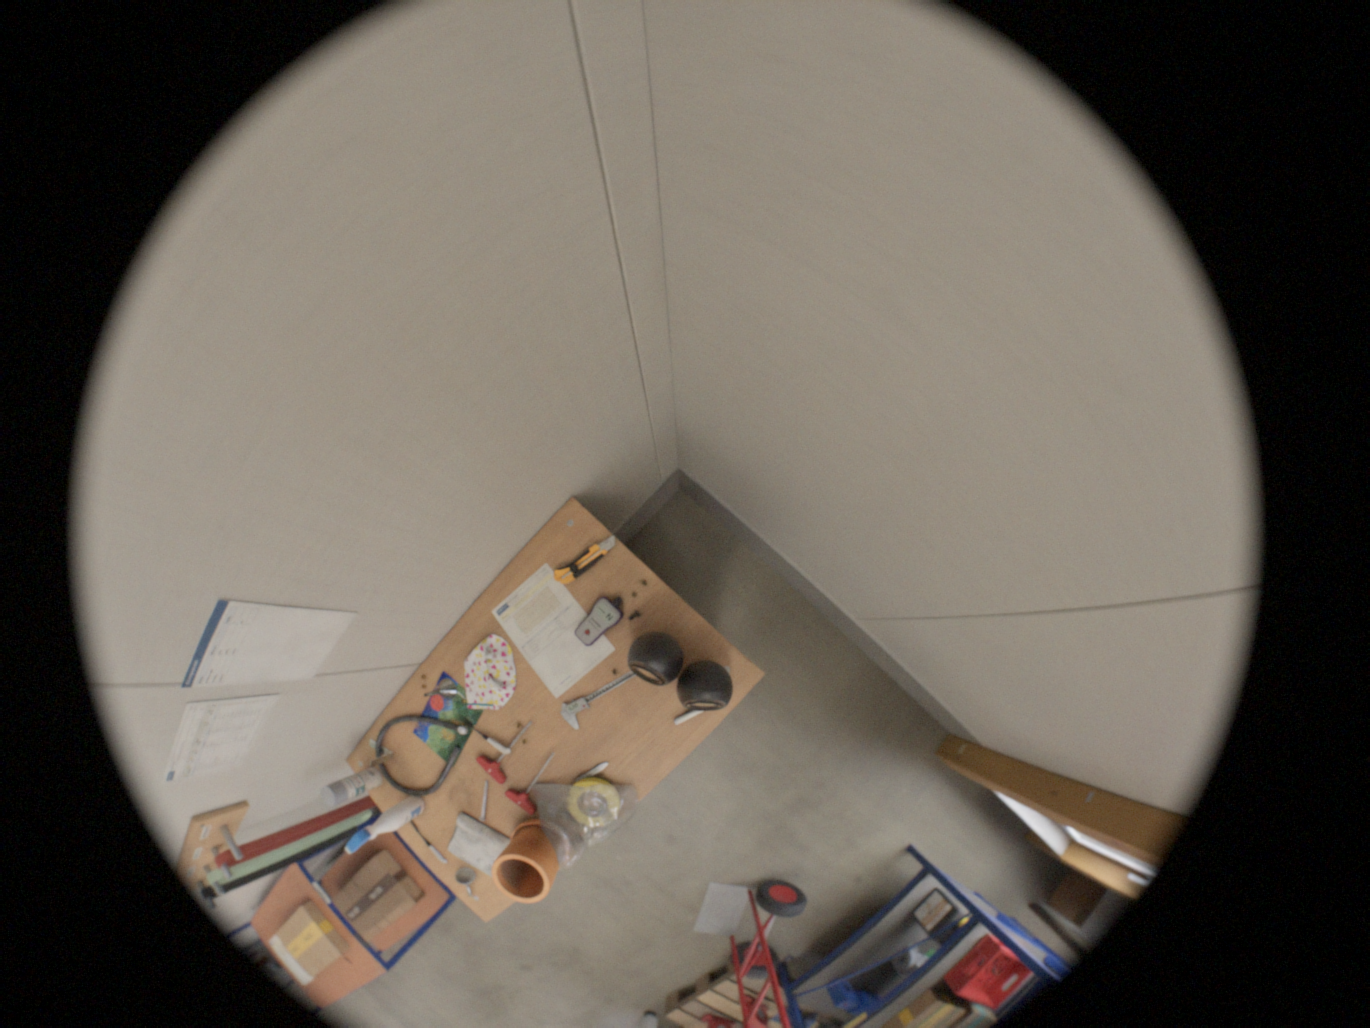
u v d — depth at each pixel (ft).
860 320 1.456
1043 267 0.688
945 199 0.771
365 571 1.860
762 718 5.459
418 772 2.903
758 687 5.575
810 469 2.837
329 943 2.265
